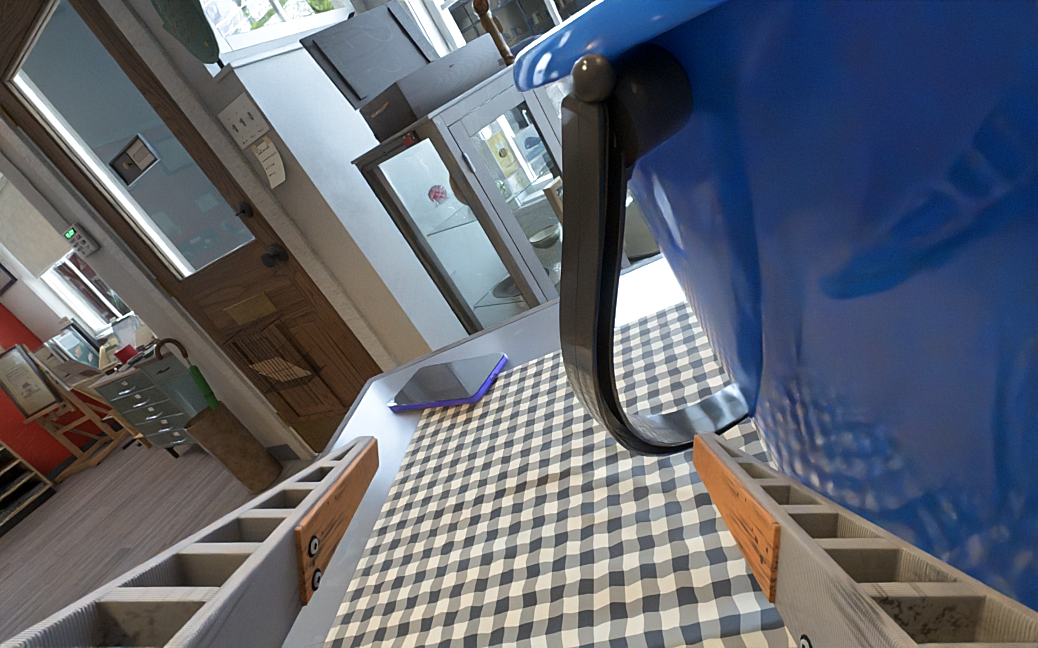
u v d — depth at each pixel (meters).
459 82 1.468
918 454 0.127
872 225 0.097
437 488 0.479
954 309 0.098
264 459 2.782
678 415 0.262
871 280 0.104
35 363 4.984
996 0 0.068
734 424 0.284
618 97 0.095
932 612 0.069
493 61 1.545
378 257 1.835
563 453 0.433
